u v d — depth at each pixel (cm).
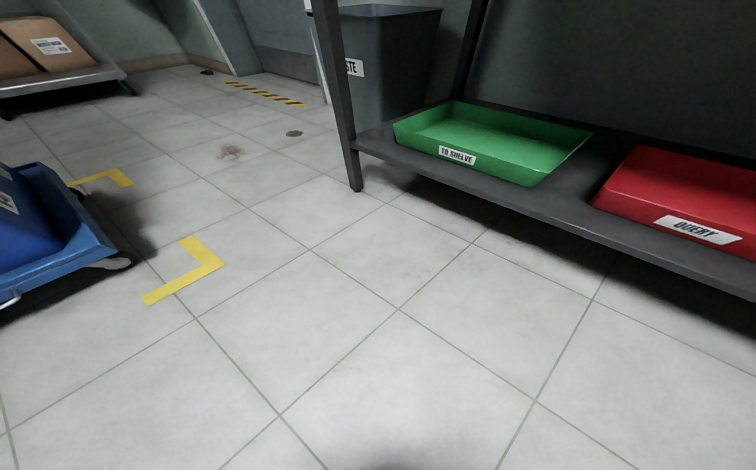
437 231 73.6
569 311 56.3
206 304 58.0
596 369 48.1
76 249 52.8
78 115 134.5
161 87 166.0
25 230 46.7
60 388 46.4
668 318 55.0
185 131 120.4
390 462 39.2
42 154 106.0
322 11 41.7
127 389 46.3
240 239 71.9
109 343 52.0
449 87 93.8
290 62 163.4
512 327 53.8
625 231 43.2
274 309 57.0
